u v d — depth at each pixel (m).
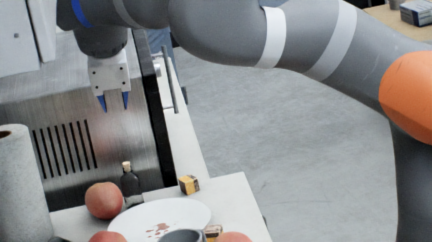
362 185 4.271
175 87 3.086
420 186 1.844
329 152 4.623
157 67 2.732
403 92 1.705
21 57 1.363
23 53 1.362
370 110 4.989
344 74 1.719
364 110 5.001
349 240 3.872
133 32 2.626
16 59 1.363
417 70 1.700
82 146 2.334
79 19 1.916
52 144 2.323
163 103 2.977
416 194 1.846
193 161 2.562
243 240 1.888
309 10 1.694
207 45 1.649
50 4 1.505
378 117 4.894
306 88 5.405
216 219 2.140
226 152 4.815
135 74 2.307
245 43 1.659
